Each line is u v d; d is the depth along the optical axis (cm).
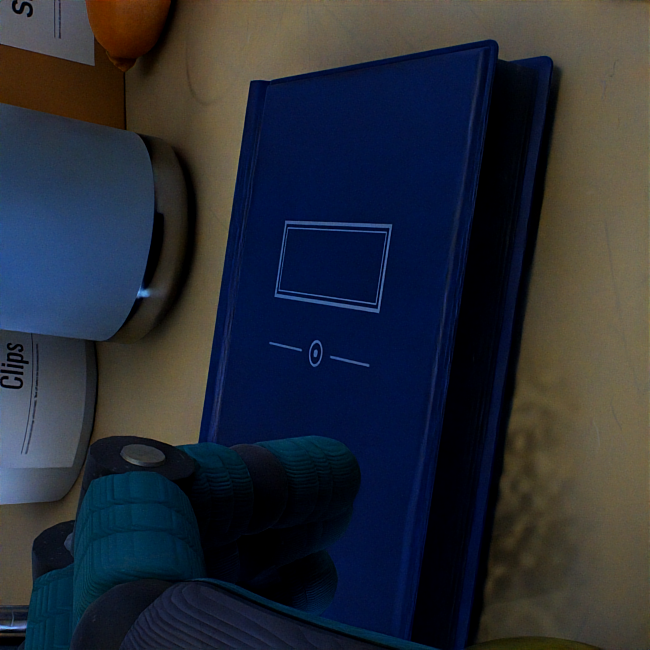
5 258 39.9
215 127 43.3
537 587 25.8
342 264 30.0
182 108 46.2
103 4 46.7
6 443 48.5
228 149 42.2
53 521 53.8
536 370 26.7
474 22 30.2
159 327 45.7
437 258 26.5
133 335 44.4
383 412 27.6
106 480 14.3
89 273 41.5
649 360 23.8
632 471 23.8
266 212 33.9
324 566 20.1
